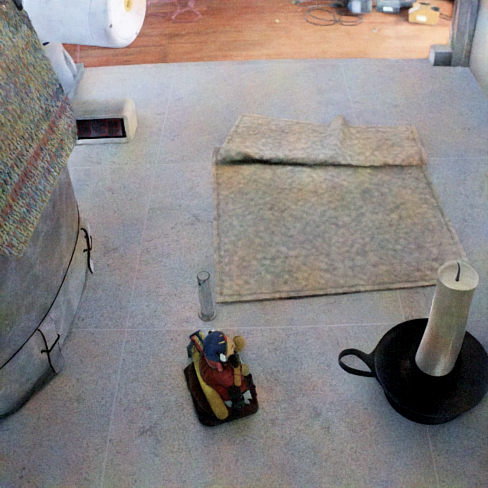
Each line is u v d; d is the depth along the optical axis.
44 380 0.728
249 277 0.844
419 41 3.147
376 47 3.093
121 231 0.928
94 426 0.680
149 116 1.173
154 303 0.819
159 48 3.148
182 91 1.241
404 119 1.141
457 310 0.593
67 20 1.022
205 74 1.292
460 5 1.208
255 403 0.688
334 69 1.295
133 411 0.695
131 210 0.964
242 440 0.665
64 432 0.674
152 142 1.105
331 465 0.638
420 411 0.643
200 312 0.798
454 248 0.874
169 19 3.435
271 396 0.707
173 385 0.721
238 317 0.798
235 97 1.215
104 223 0.943
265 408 0.695
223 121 1.150
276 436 0.667
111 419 0.687
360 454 0.646
